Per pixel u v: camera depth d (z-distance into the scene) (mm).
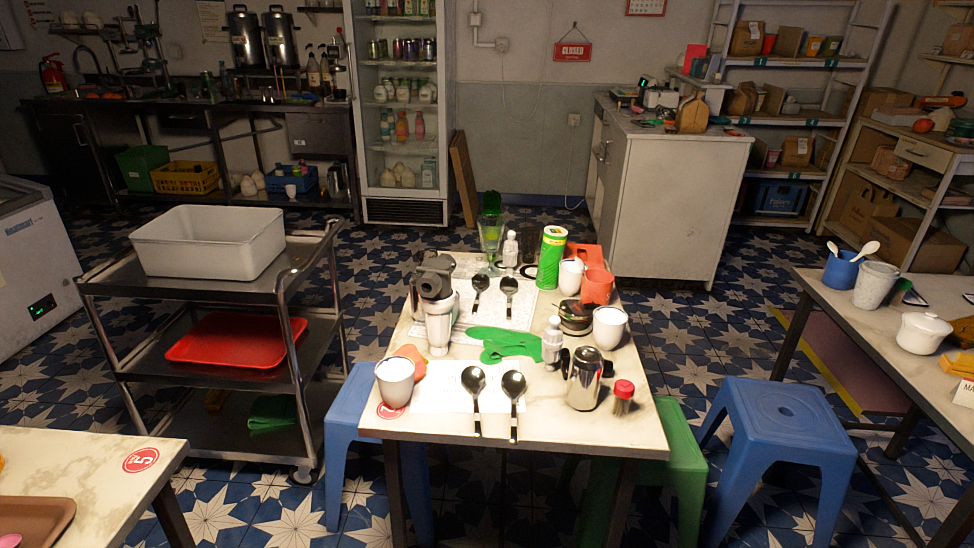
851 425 1800
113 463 899
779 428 1380
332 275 1738
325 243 1456
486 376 1117
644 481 1278
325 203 3605
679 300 2831
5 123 4188
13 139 4251
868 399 2127
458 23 3530
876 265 1356
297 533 1575
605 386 1092
